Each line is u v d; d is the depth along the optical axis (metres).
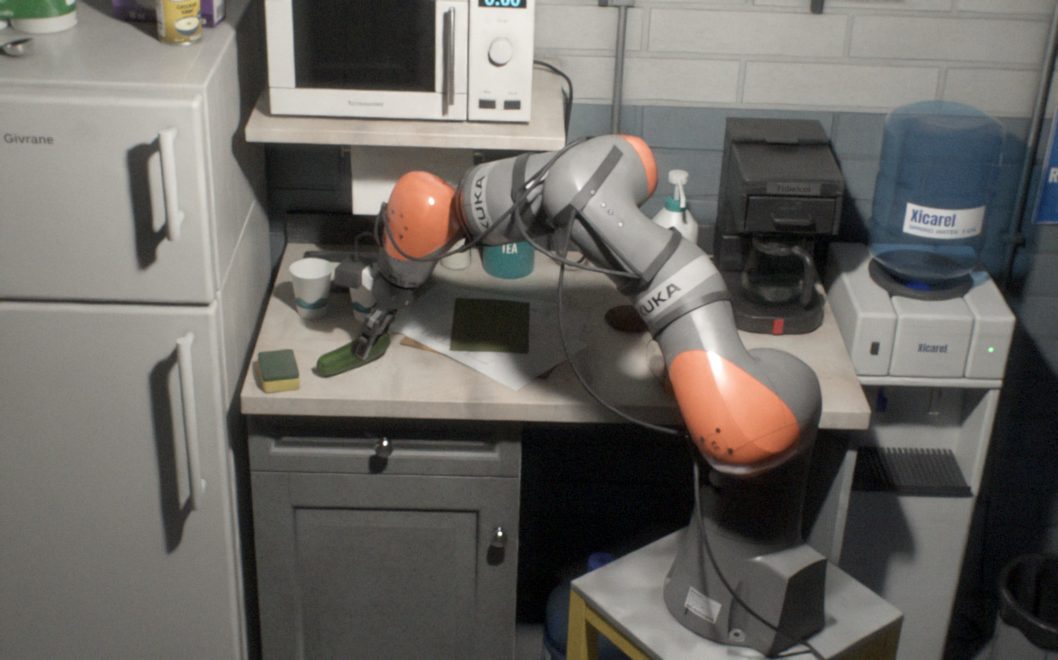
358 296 2.831
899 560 3.144
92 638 2.870
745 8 2.943
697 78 3.007
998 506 3.514
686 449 3.427
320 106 2.614
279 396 2.620
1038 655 3.052
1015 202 3.126
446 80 2.594
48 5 2.587
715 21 2.952
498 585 2.872
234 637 2.875
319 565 2.845
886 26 2.960
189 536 2.759
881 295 2.934
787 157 2.830
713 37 2.967
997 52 2.989
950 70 3.005
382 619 2.909
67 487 2.704
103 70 2.459
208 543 2.767
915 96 3.031
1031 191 3.133
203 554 2.779
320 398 2.622
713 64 2.993
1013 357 3.324
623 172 2.243
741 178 2.758
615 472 3.459
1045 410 3.390
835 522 2.817
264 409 2.631
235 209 2.720
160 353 2.575
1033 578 3.206
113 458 2.676
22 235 2.466
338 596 2.881
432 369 2.720
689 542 2.375
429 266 2.579
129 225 2.460
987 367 2.924
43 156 2.401
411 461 2.735
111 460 2.677
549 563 3.577
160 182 2.425
